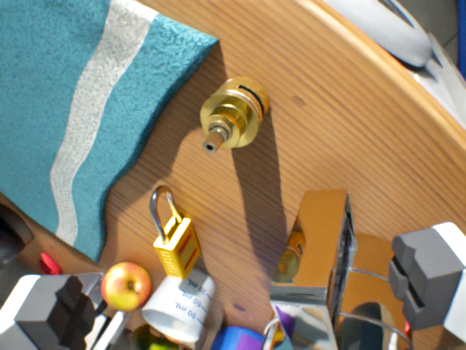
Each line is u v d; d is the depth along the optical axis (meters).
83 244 0.407
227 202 0.272
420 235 0.067
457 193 0.191
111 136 0.262
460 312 0.058
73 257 0.466
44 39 0.226
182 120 0.236
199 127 0.234
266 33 0.177
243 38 0.183
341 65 0.173
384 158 0.198
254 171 0.241
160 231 0.270
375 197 0.218
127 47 0.205
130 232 0.356
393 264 0.075
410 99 0.169
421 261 0.061
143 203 0.314
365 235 0.238
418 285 0.060
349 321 0.185
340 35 0.163
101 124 0.259
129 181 0.301
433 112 0.169
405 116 0.176
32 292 0.070
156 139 0.256
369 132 0.191
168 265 0.293
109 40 0.206
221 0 0.173
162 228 0.269
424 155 0.186
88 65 0.227
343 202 0.184
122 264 0.379
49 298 0.067
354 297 0.198
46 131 0.293
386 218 0.225
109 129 0.258
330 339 0.152
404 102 0.172
